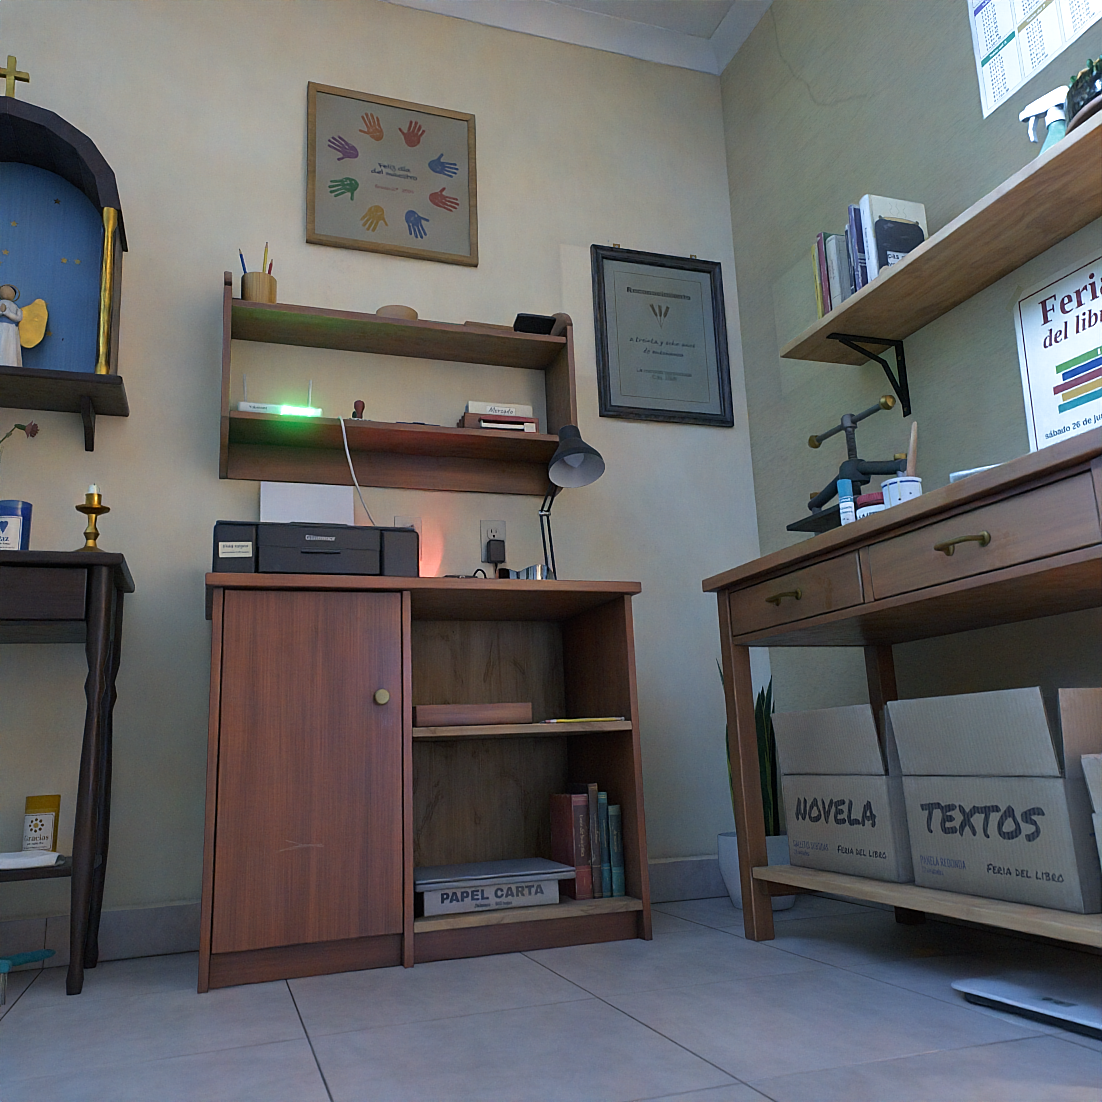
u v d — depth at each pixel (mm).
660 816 2506
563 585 2045
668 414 2754
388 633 1926
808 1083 1105
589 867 2039
